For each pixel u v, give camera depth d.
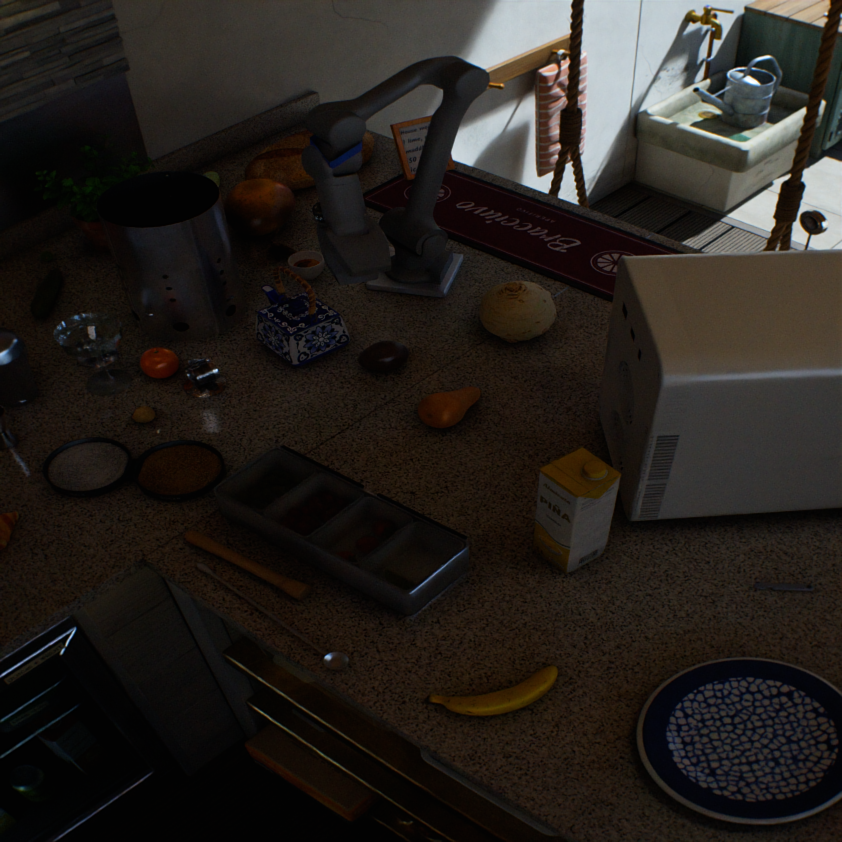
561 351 1.899
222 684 2.065
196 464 1.724
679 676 1.389
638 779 1.312
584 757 1.339
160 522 1.653
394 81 1.694
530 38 2.949
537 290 1.853
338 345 1.904
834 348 1.319
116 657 1.773
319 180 1.744
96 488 1.694
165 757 2.106
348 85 2.578
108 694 1.813
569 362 1.878
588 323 1.951
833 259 1.450
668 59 3.526
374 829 2.159
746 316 1.368
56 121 2.063
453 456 1.730
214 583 1.565
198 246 1.799
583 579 1.545
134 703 1.912
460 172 2.328
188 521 1.653
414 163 2.295
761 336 1.339
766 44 3.715
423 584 1.469
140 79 2.149
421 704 1.408
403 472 1.709
